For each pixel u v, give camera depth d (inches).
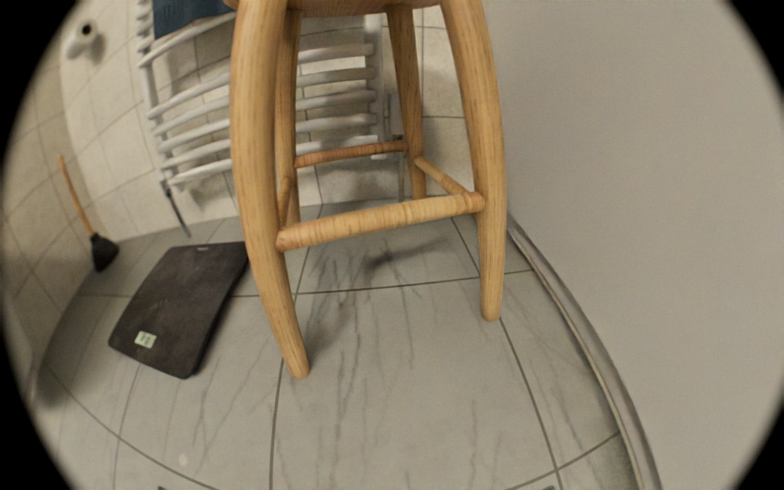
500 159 7.38
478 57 5.45
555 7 6.29
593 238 8.62
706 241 3.18
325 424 8.08
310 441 7.40
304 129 14.39
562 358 9.95
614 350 7.11
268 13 3.32
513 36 10.58
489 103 6.28
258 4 3.02
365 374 10.05
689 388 3.01
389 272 15.26
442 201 7.90
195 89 10.37
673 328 4.34
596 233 8.40
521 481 5.76
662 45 2.57
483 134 6.91
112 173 13.74
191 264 14.40
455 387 9.47
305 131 14.58
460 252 16.70
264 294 7.01
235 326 11.62
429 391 9.39
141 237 19.69
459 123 19.03
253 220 5.77
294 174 13.16
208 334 10.13
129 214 17.78
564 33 6.73
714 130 2.11
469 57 5.53
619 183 6.73
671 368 4.05
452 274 15.04
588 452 5.92
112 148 12.06
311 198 22.00
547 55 8.55
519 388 9.10
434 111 18.18
